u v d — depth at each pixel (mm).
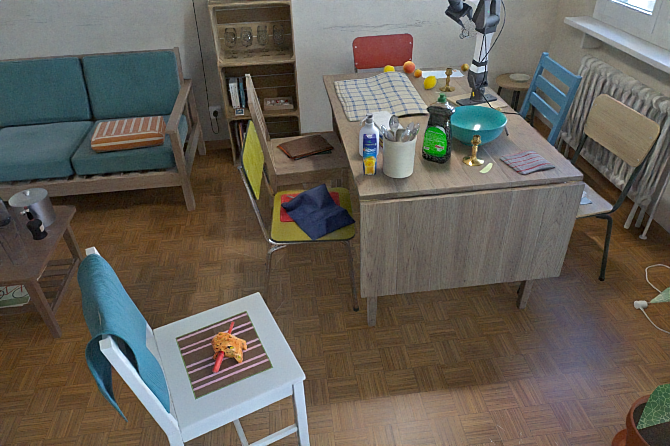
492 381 1987
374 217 1793
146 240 2827
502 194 1806
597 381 1972
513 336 2173
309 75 3515
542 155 1965
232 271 2584
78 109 3193
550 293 2383
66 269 2421
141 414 1912
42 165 2815
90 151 2876
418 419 1859
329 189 2370
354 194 3162
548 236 1944
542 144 2041
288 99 3502
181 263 2650
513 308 2310
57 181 2874
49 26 3127
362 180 1848
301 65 3467
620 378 1980
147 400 1247
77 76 3138
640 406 1655
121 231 2907
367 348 2142
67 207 2401
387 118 2110
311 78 3530
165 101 3231
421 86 2623
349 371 2047
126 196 3225
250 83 2556
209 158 3623
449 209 1814
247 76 2580
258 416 1890
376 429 1831
